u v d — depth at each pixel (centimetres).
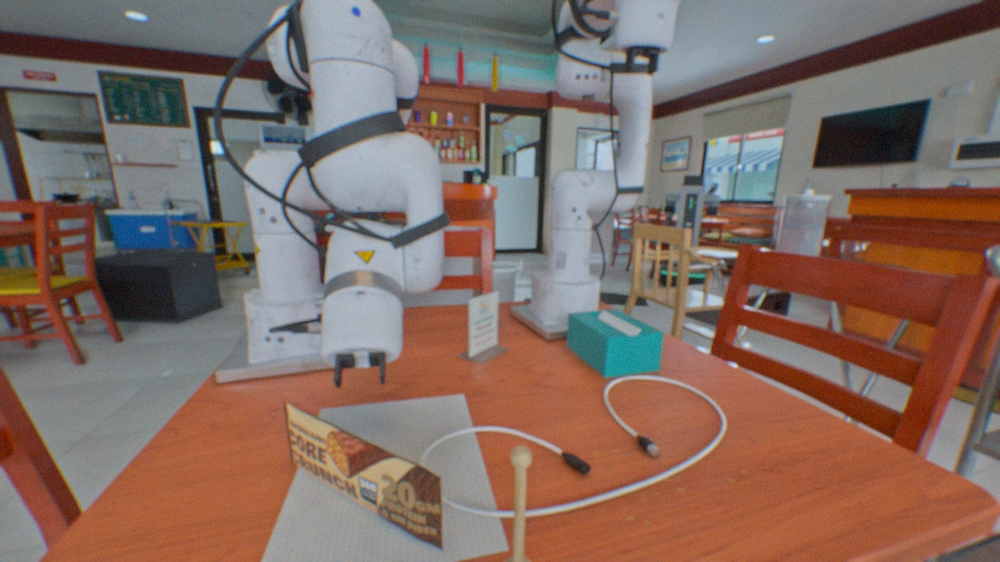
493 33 553.5
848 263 73.6
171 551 28.1
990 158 333.3
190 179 532.1
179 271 303.0
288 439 41.1
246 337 64.4
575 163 709.1
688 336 300.1
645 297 195.7
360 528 30.3
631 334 58.9
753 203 554.0
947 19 355.3
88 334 277.8
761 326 87.8
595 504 33.2
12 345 256.0
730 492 35.0
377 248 41.3
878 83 409.1
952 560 98.7
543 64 616.8
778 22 379.1
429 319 81.4
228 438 41.0
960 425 186.9
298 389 51.5
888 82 401.2
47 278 217.3
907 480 37.0
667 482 36.0
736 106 563.1
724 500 34.0
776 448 41.3
